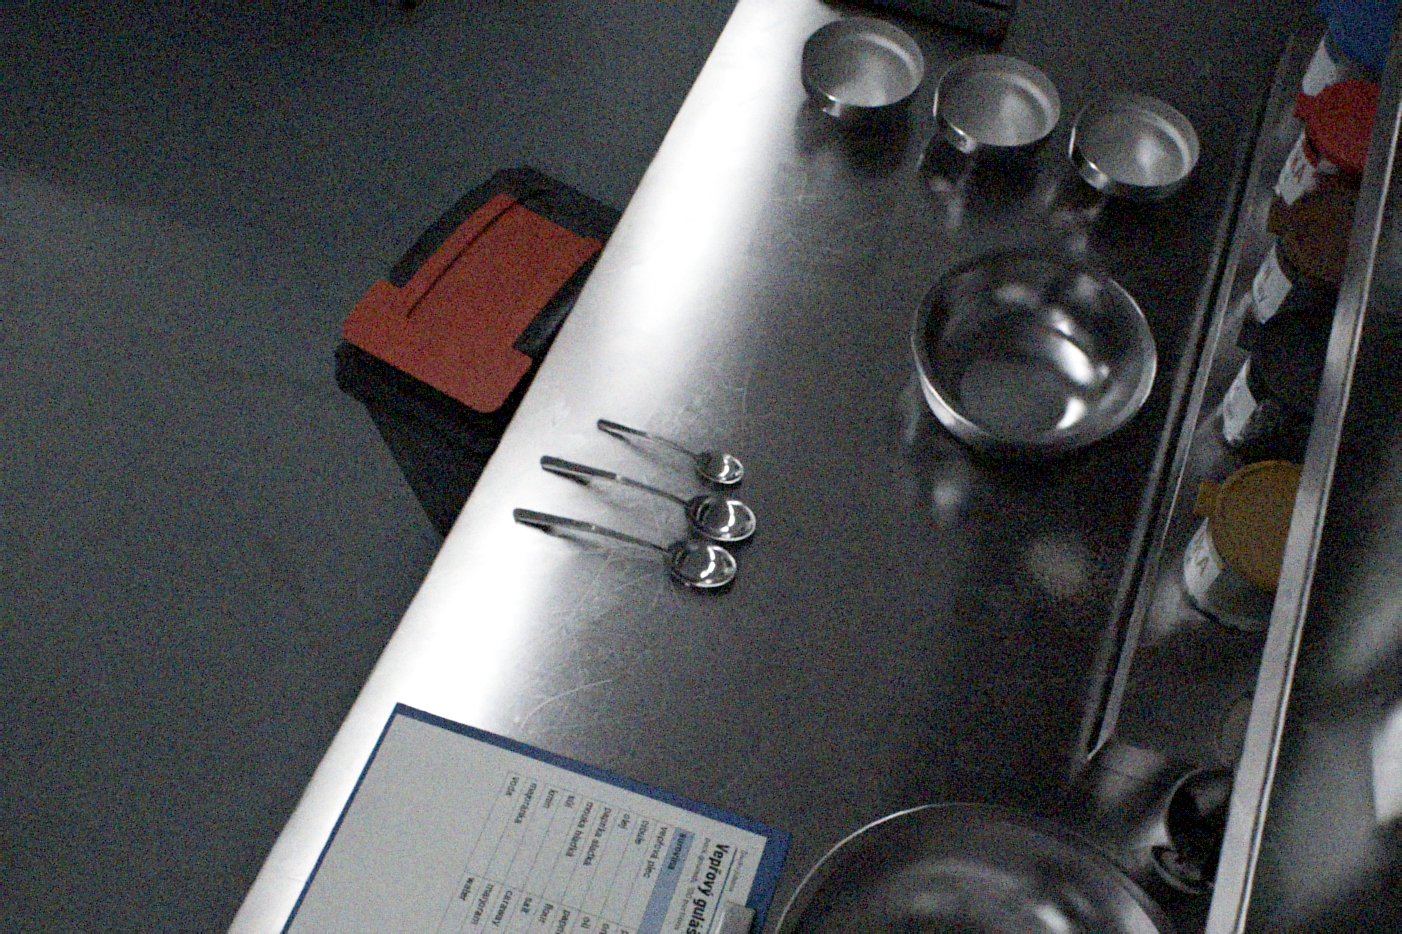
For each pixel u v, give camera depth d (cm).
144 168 227.0
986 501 104.9
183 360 210.1
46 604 190.3
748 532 101.2
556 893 88.6
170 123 231.8
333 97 236.8
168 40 240.6
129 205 223.2
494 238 161.4
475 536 100.7
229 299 215.9
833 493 104.4
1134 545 103.9
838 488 104.7
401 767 91.8
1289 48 122.3
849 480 105.1
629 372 108.3
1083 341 110.1
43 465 200.2
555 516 100.2
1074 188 120.2
